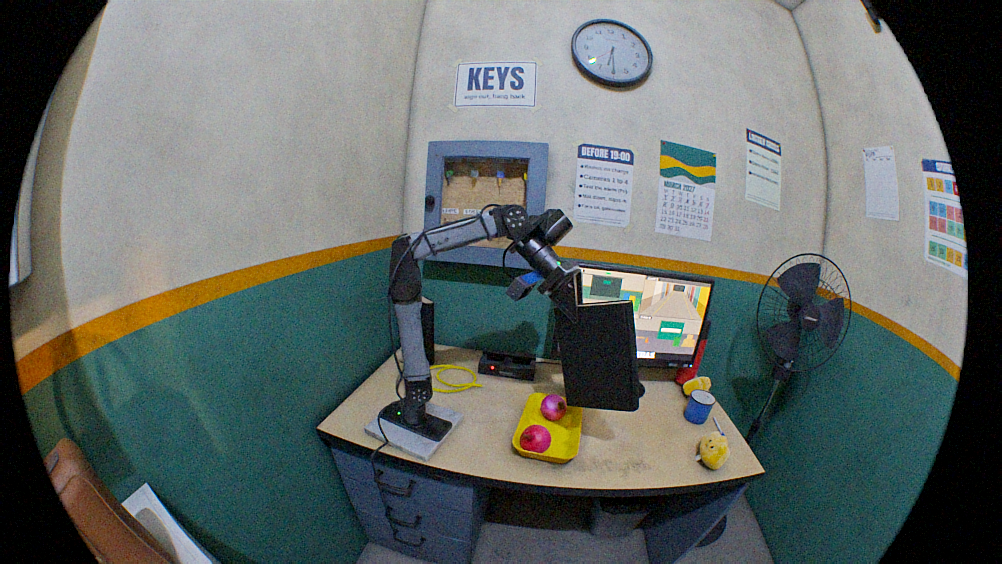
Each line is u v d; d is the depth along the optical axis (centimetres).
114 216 15.5
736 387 100.4
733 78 70.3
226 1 17.8
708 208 87.7
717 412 73.7
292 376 58.6
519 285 63.8
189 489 24.5
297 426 59.0
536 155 87.7
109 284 15.9
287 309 56.8
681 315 81.2
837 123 49.2
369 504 74.0
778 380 70.9
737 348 96.7
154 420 21.8
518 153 88.6
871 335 42.0
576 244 101.0
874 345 39.4
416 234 56.7
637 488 50.8
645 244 96.1
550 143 93.9
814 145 65.5
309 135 54.3
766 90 66.7
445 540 72.3
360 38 58.7
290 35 36.9
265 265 49.3
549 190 98.2
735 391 100.9
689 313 80.5
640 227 95.1
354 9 50.8
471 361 108.3
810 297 55.1
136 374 20.1
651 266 97.4
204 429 32.3
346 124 66.2
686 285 78.8
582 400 61.6
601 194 95.0
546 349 112.4
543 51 84.8
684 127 82.2
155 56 11.7
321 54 48.2
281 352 55.1
